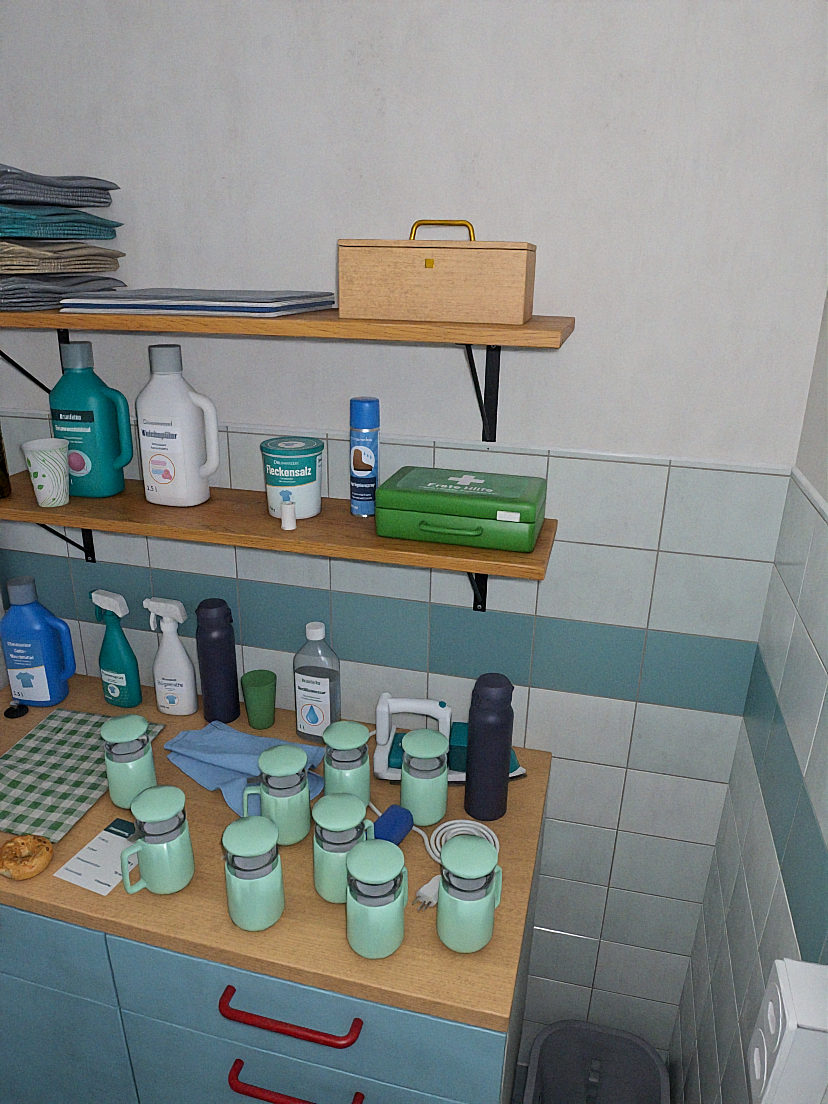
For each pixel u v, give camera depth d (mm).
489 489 1219
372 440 1286
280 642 1582
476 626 1458
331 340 1344
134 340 1438
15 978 1214
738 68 1059
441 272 1034
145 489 1377
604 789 1511
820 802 895
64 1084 1292
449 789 1396
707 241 1146
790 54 1037
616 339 1227
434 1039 1013
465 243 1014
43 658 1575
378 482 1325
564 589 1389
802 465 1177
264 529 1262
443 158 1198
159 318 1087
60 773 1400
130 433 1386
